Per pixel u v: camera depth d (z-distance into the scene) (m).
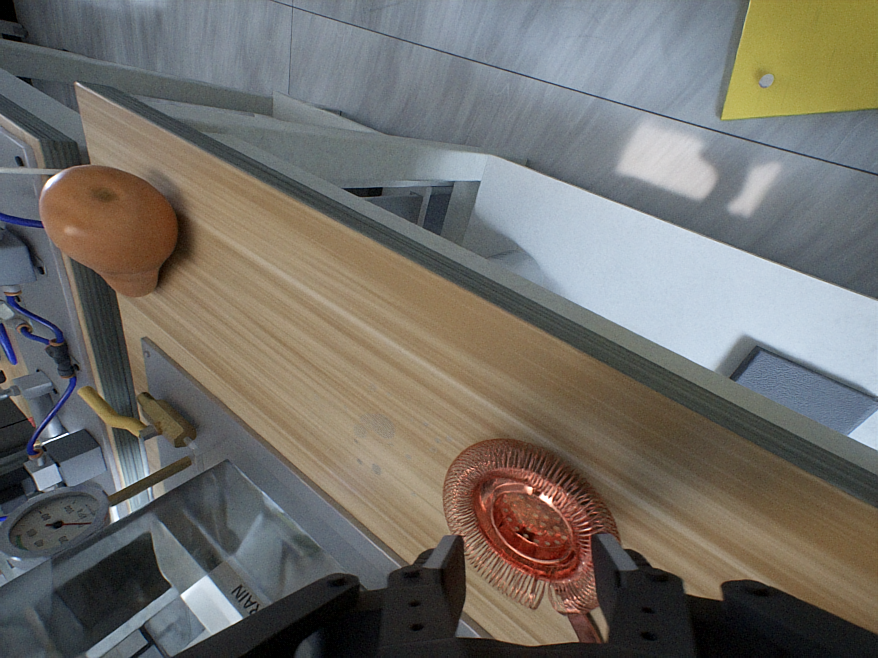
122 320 0.402
